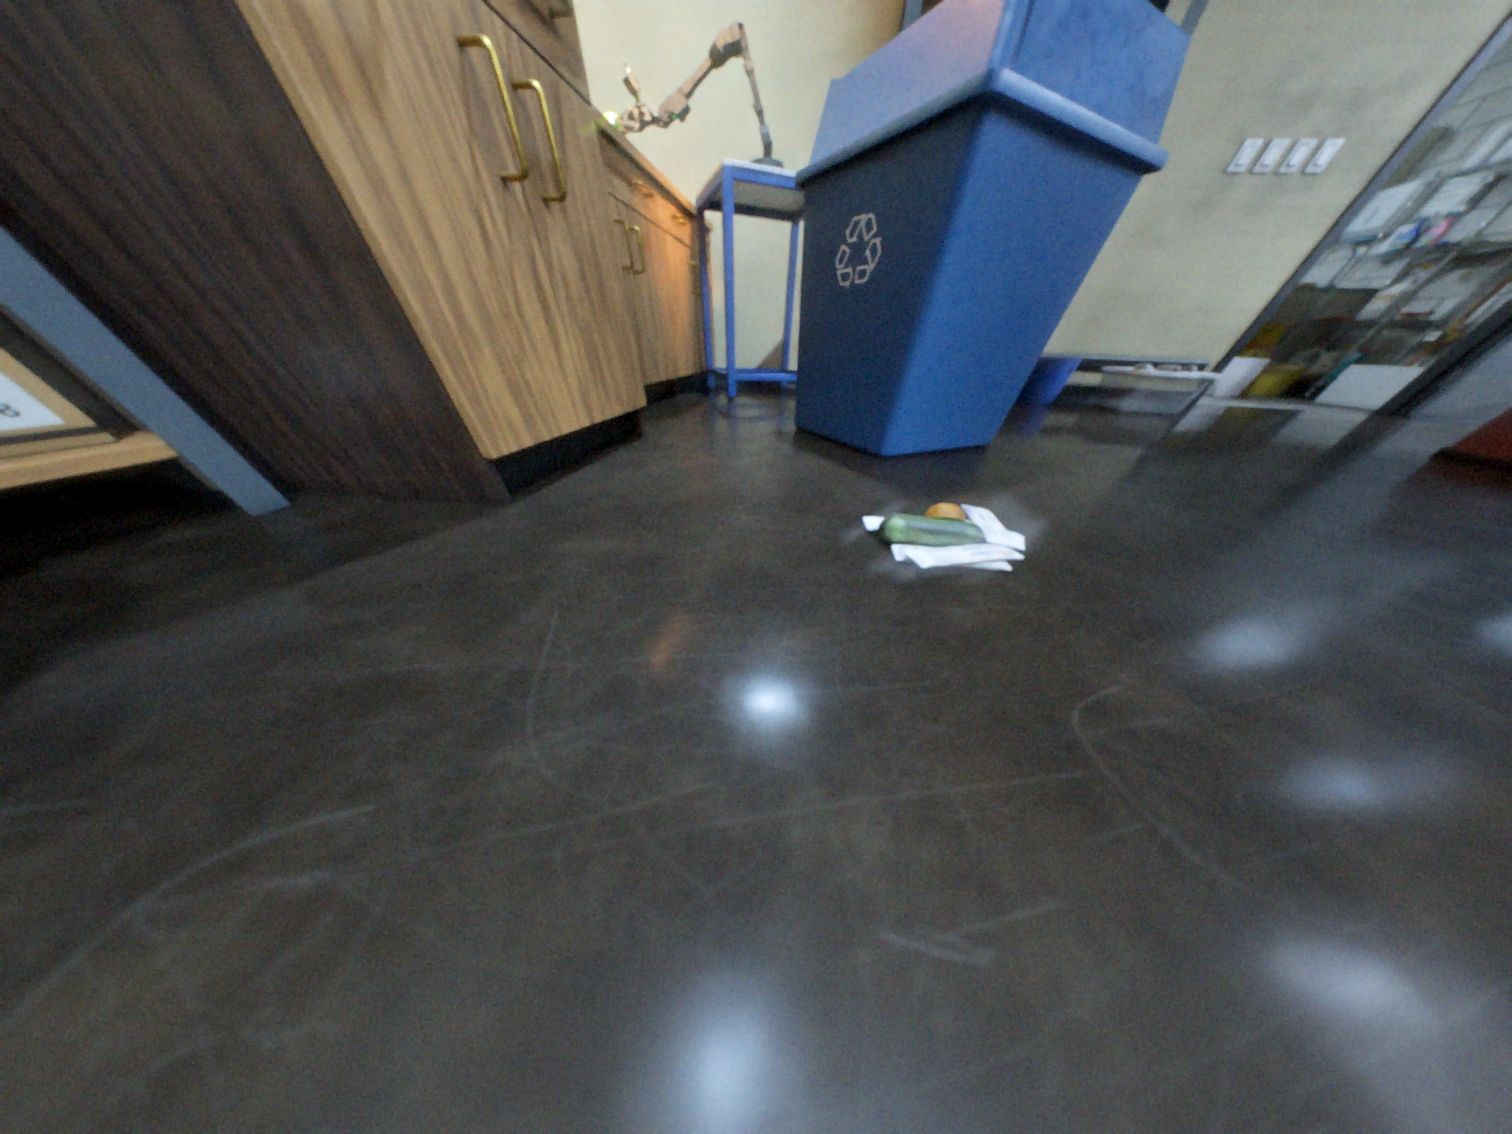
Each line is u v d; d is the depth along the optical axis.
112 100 0.334
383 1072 0.149
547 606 0.403
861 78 0.679
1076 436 1.317
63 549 0.466
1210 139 1.559
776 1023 0.163
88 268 0.436
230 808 0.227
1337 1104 0.150
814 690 0.319
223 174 0.362
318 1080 0.147
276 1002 0.163
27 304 0.382
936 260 0.665
